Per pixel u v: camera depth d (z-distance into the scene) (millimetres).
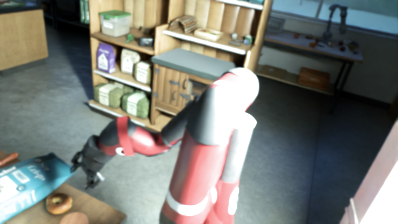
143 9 2933
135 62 2821
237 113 622
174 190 707
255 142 2962
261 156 2763
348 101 4246
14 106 2959
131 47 2555
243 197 2257
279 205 2233
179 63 2384
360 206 876
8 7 3333
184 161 661
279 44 3716
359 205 888
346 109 3985
